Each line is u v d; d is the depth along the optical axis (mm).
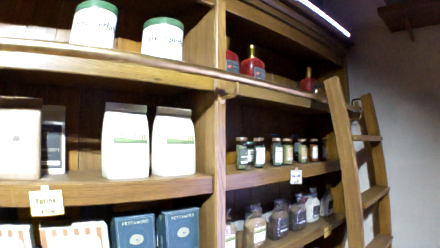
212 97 720
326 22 1074
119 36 786
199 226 752
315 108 1056
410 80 1053
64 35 662
